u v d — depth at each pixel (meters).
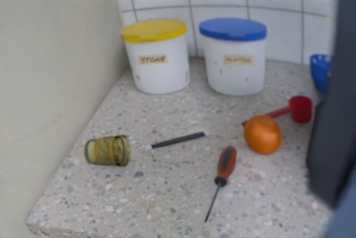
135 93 0.634
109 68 0.688
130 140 0.512
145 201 0.405
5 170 0.405
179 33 0.509
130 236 0.371
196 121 0.508
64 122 0.534
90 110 0.621
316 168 0.058
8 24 0.361
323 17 0.474
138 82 0.616
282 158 0.395
